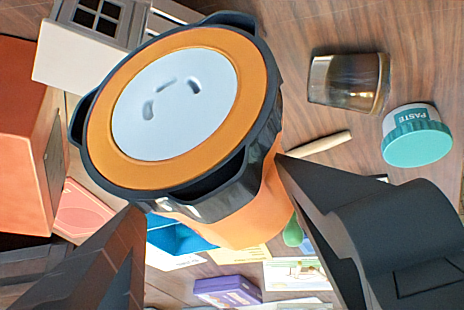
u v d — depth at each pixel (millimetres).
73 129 146
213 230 156
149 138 129
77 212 603
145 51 152
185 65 140
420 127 374
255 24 138
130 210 144
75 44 244
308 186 112
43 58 254
